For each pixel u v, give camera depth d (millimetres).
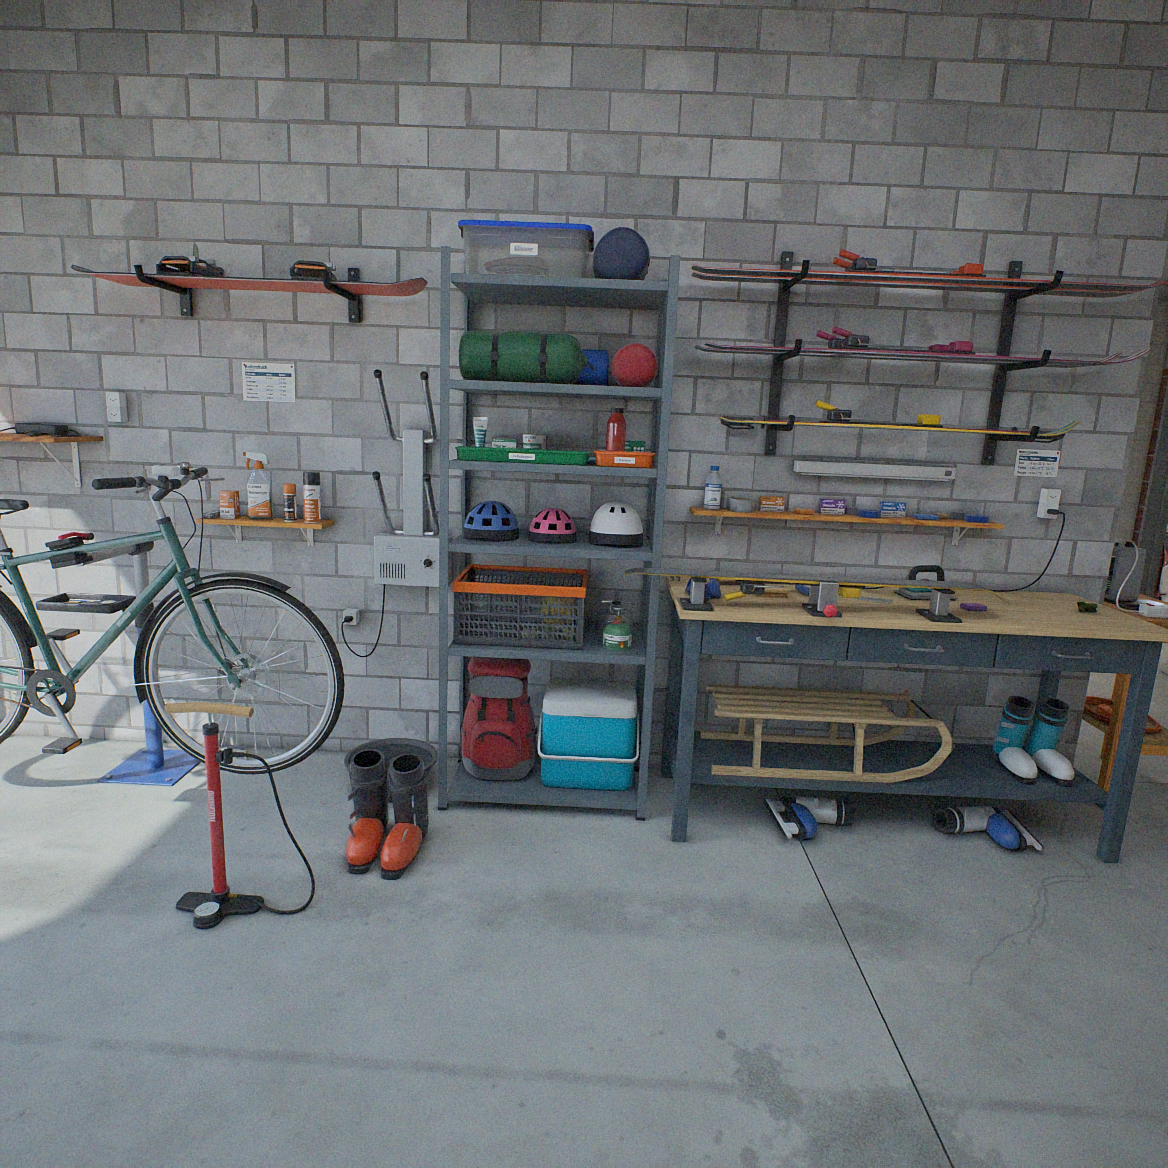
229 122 2816
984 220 2819
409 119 2799
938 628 2496
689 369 2952
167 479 2399
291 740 3299
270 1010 1865
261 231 2889
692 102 2765
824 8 2695
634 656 2719
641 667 3180
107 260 2923
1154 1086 1748
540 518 2752
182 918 2185
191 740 2623
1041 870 2618
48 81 2804
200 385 3009
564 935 2186
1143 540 5948
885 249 2848
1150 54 2697
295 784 2999
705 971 2065
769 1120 1625
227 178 2855
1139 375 2916
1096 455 2978
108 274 2661
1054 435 2705
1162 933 2302
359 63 2767
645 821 2835
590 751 2871
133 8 2748
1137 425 5874
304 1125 1567
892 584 2503
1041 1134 1616
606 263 2501
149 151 2843
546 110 2782
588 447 3021
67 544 2487
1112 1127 1638
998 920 2335
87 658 2558
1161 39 2687
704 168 2808
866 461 3005
